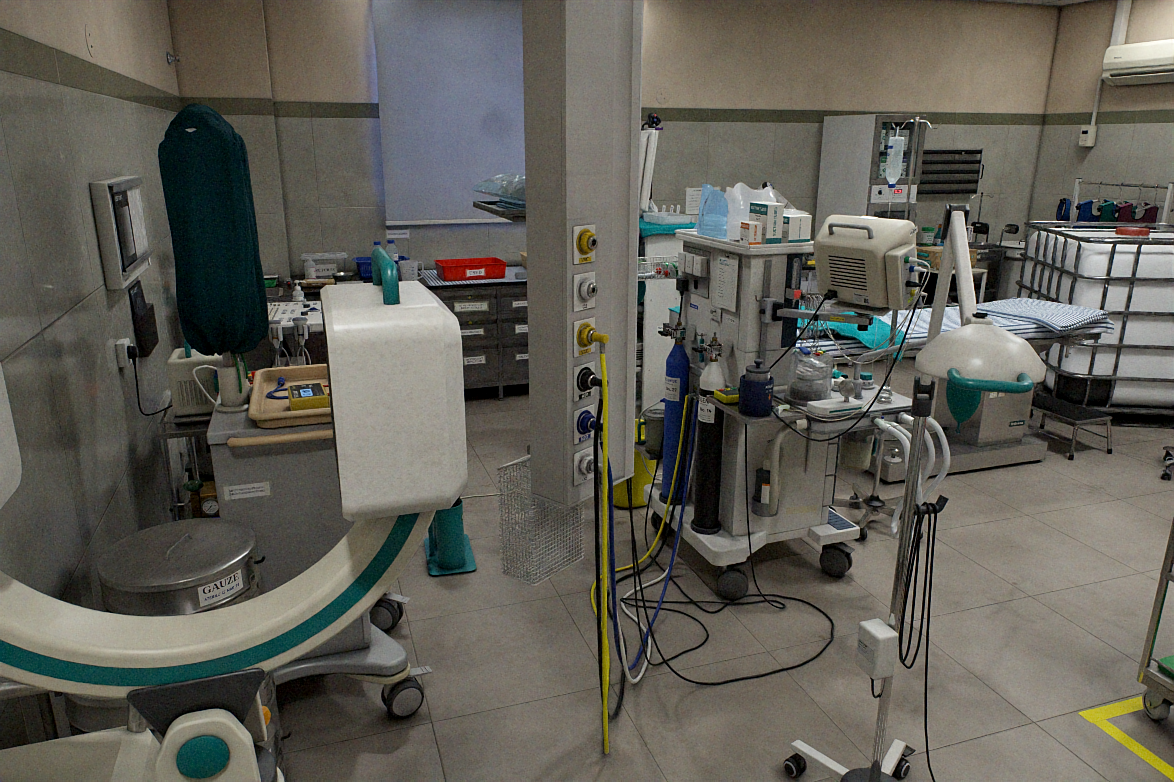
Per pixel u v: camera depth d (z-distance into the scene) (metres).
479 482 4.447
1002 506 4.170
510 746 2.507
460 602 3.289
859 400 3.069
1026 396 4.625
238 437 2.290
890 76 6.972
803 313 2.963
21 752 1.256
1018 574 3.513
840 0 6.642
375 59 5.680
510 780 2.373
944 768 2.423
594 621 3.161
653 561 3.530
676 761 2.448
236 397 2.439
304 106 5.615
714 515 3.340
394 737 2.543
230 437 2.283
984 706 2.690
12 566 1.700
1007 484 4.438
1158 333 5.176
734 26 6.423
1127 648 3.001
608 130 2.053
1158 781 2.376
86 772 1.217
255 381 2.575
